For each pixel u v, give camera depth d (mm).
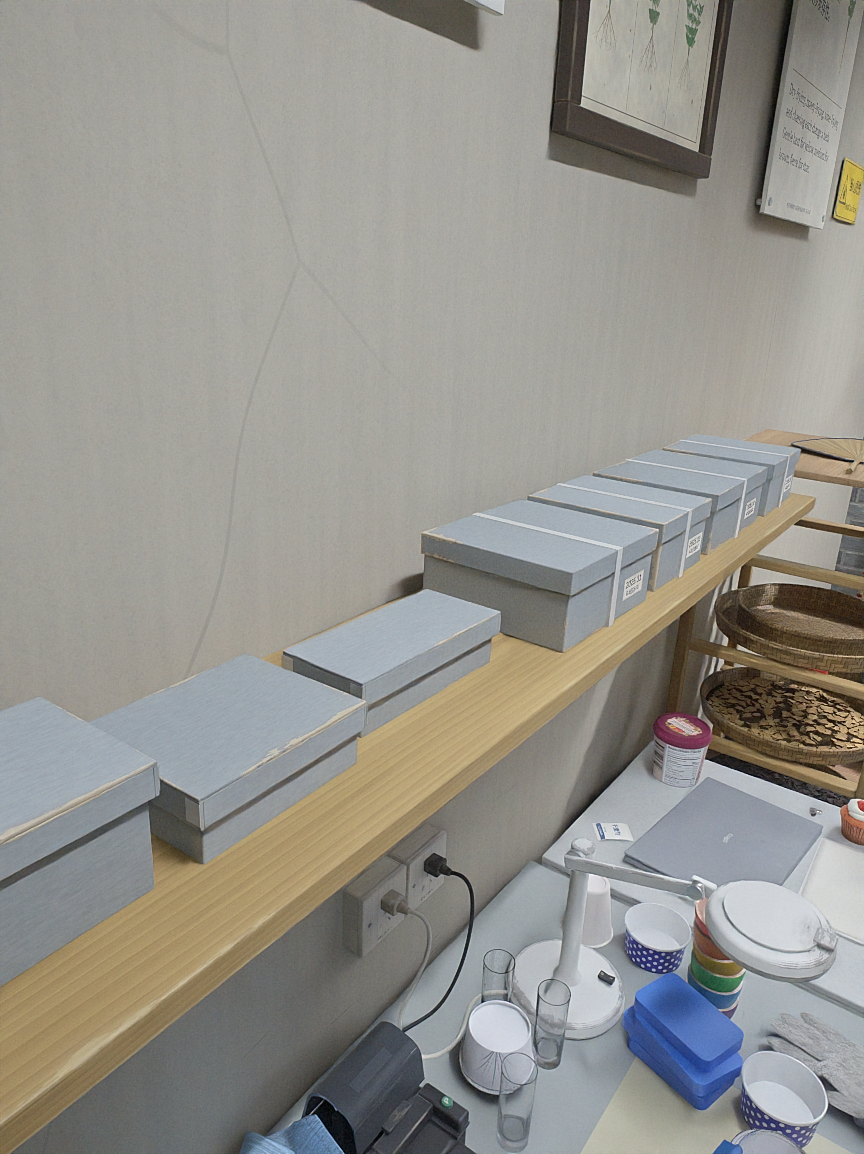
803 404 2408
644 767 1745
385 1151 890
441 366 943
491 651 843
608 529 956
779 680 2169
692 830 1514
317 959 1019
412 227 848
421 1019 1128
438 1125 940
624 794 1650
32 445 579
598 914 1259
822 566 3307
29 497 586
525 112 961
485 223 948
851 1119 1025
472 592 897
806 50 1622
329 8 699
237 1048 930
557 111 995
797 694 2084
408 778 627
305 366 772
